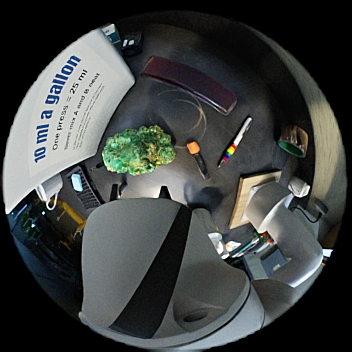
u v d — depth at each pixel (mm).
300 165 194
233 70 94
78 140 81
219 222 269
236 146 163
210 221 193
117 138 118
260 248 426
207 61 89
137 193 204
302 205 315
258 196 192
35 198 1091
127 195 205
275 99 111
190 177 197
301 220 444
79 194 182
